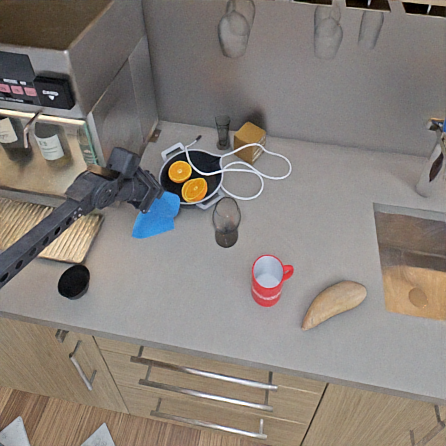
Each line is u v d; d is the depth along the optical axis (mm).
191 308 945
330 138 1375
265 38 1183
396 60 1158
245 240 1090
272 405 1078
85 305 941
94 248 1055
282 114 1346
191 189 1145
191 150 1276
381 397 926
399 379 849
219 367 974
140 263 1028
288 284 1000
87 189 804
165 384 1008
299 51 1191
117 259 1034
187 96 1364
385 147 1361
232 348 882
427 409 925
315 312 914
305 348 888
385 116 1283
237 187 1231
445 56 1127
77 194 790
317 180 1264
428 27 1084
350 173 1292
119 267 1017
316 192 1227
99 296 959
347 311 954
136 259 1036
